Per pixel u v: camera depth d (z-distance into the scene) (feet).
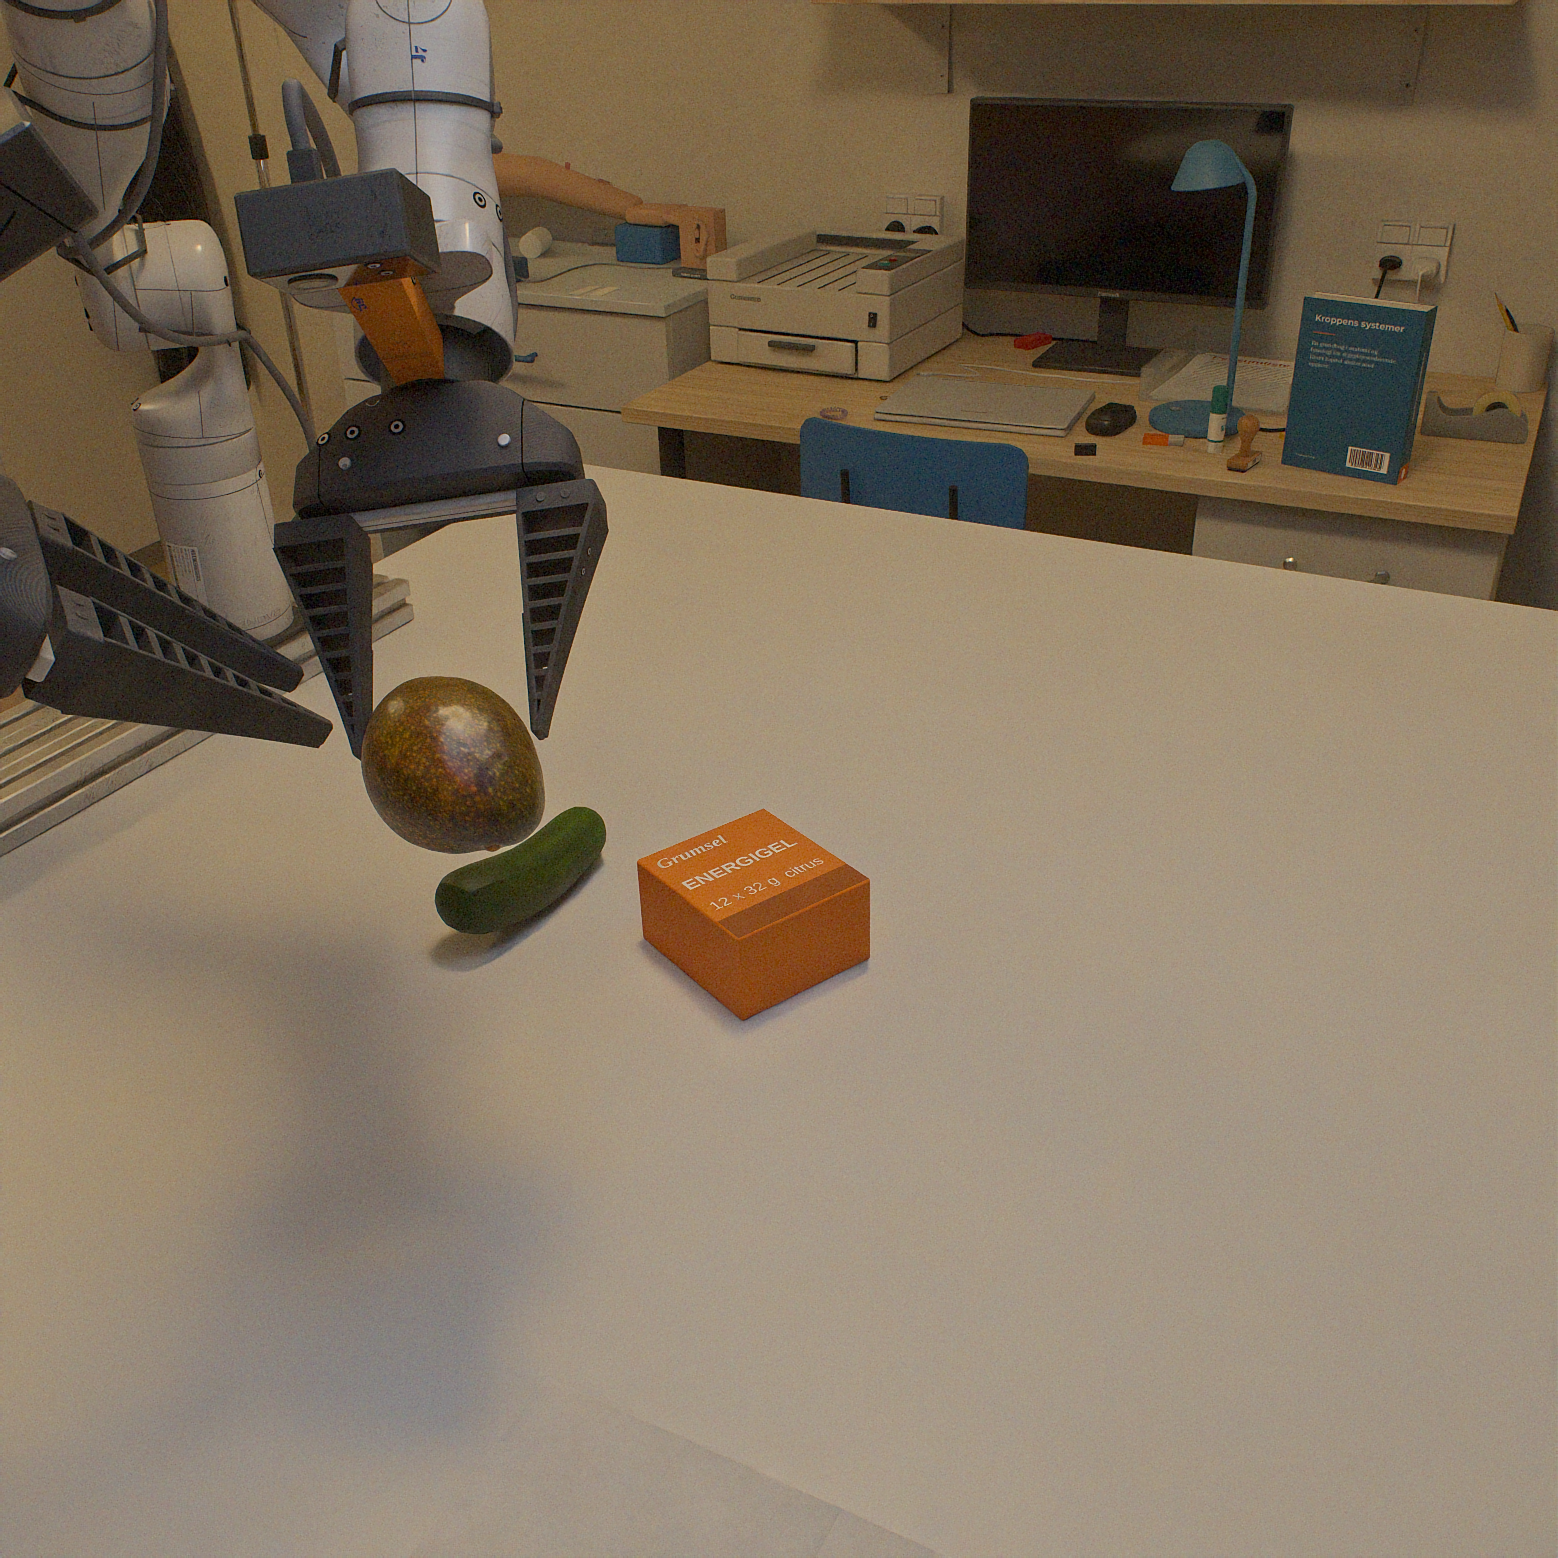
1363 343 6.955
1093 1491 2.116
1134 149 8.478
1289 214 8.722
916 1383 2.277
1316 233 8.705
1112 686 4.239
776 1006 3.057
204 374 3.937
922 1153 2.691
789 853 3.175
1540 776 3.758
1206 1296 2.403
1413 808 3.644
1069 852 3.517
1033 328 9.678
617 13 9.941
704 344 9.632
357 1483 2.156
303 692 4.335
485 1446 2.203
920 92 9.320
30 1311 2.437
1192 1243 2.497
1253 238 8.427
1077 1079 2.847
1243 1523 2.070
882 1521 2.086
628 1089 2.855
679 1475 2.153
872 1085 2.848
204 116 11.784
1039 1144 2.703
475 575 5.057
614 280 9.705
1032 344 9.374
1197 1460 2.154
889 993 3.084
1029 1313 2.383
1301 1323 2.354
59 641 1.647
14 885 3.510
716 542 5.259
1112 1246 2.496
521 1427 2.228
